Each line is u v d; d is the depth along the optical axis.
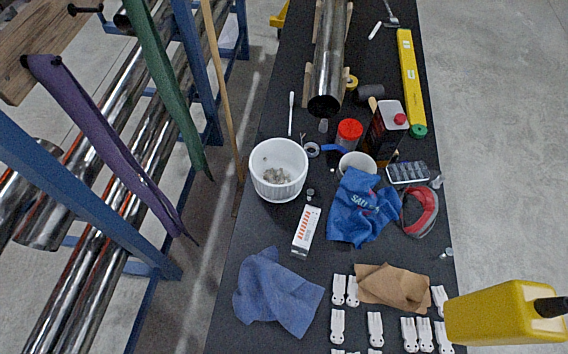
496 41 2.645
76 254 1.093
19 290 1.509
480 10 2.887
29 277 1.542
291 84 1.170
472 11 2.875
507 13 2.872
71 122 2.065
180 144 1.993
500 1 2.976
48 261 1.585
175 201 1.780
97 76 2.300
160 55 0.934
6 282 1.527
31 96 2.178
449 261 0.829
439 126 2.128
